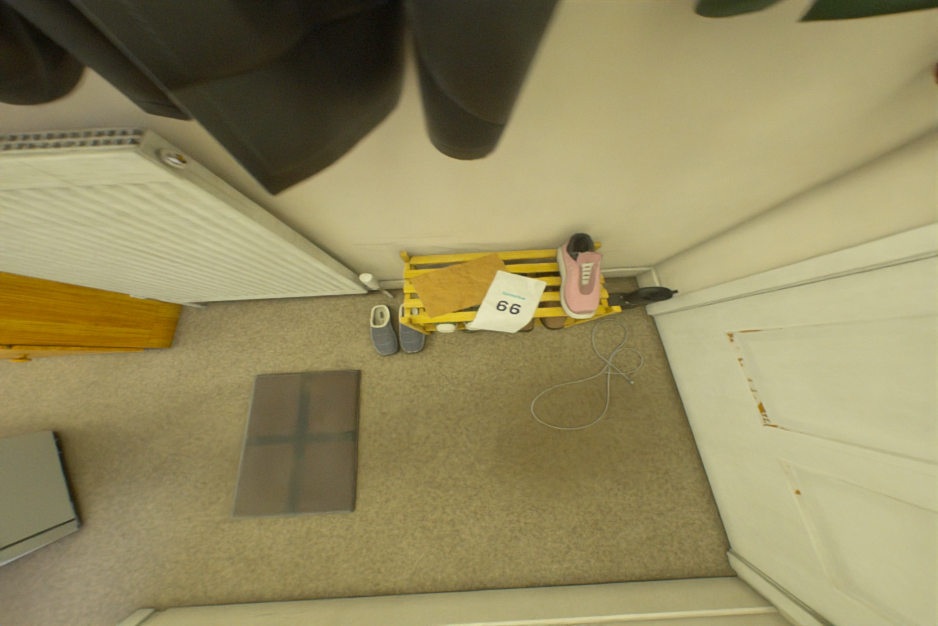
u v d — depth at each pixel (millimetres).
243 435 836
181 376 899
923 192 372
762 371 604
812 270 489
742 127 338
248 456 804
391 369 897
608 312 606
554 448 812
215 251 489
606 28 226
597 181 432
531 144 348
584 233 571
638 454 803
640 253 778
